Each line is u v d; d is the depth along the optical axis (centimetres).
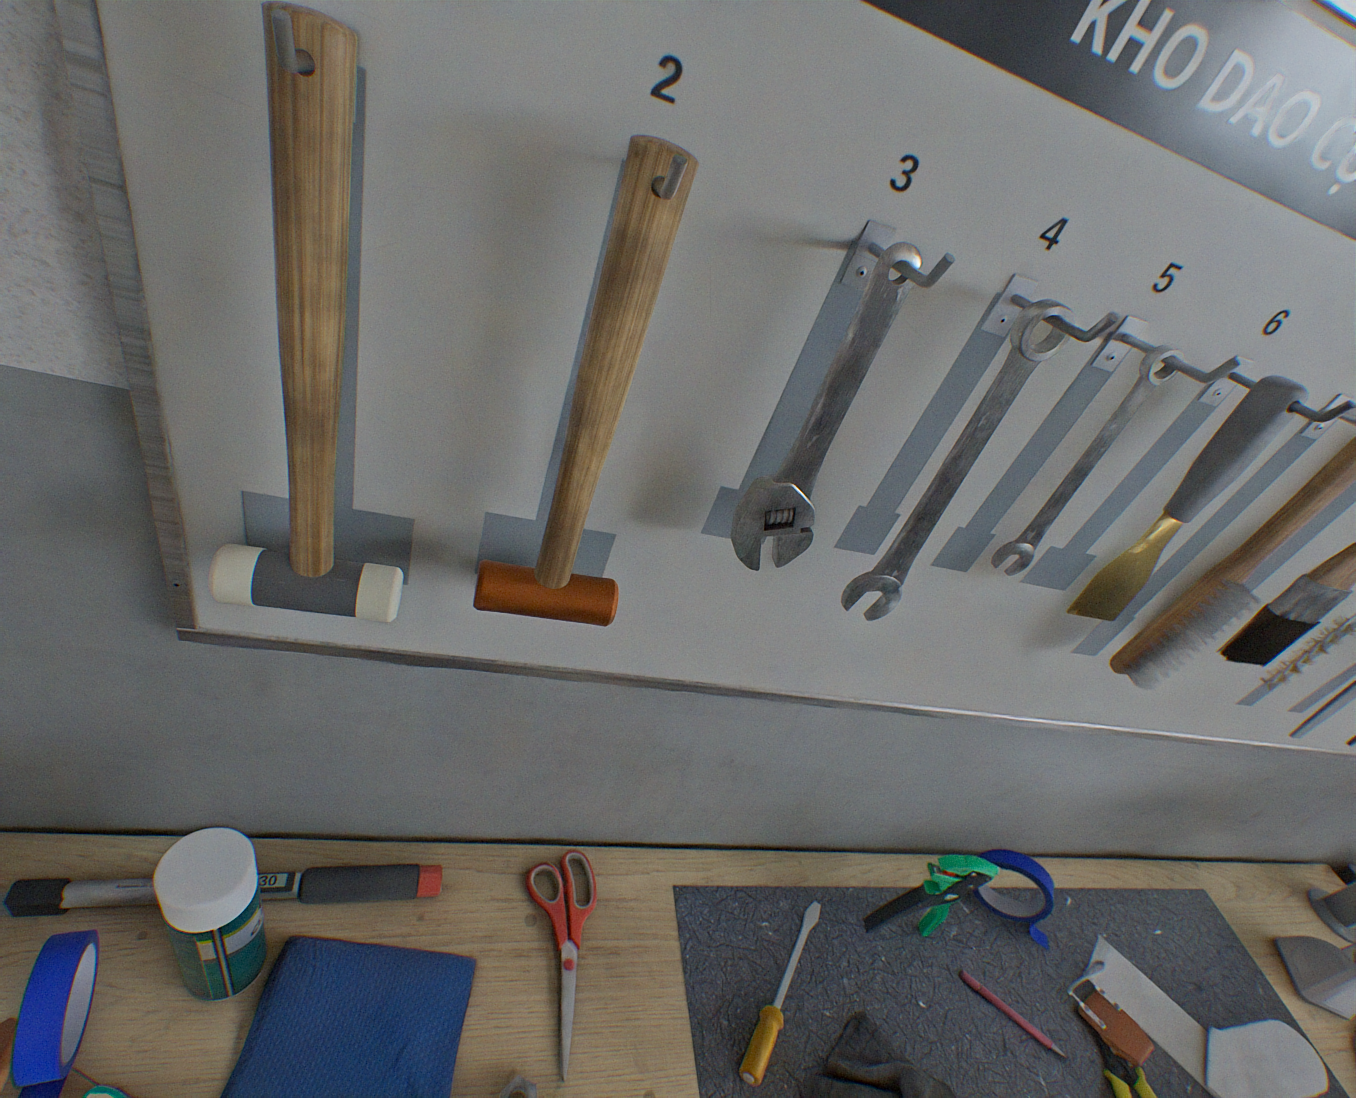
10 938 56.8
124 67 28.1
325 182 27.5
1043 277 39.7
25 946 56.7
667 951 73.2
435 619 51.1
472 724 62.9
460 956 66.1
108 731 56.8
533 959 68.4
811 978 76.0
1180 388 46.4
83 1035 53.8
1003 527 53.0
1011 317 40.9
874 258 37.4
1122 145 35.5
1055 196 36.7
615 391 35.1
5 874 59.8
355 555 46.1
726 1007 70.9
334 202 28.2
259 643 49.9
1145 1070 80.8
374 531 45.0
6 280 34.0
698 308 38.1
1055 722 73.5
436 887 68.2
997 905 90.2
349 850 70.4
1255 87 34.5
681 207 30.4
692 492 46.6
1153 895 102.1
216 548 44.3
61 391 38.0
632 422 42.3
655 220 30.1
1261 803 101.5
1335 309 43.9
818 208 35.5
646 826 80.2
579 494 38.9
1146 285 41.0
